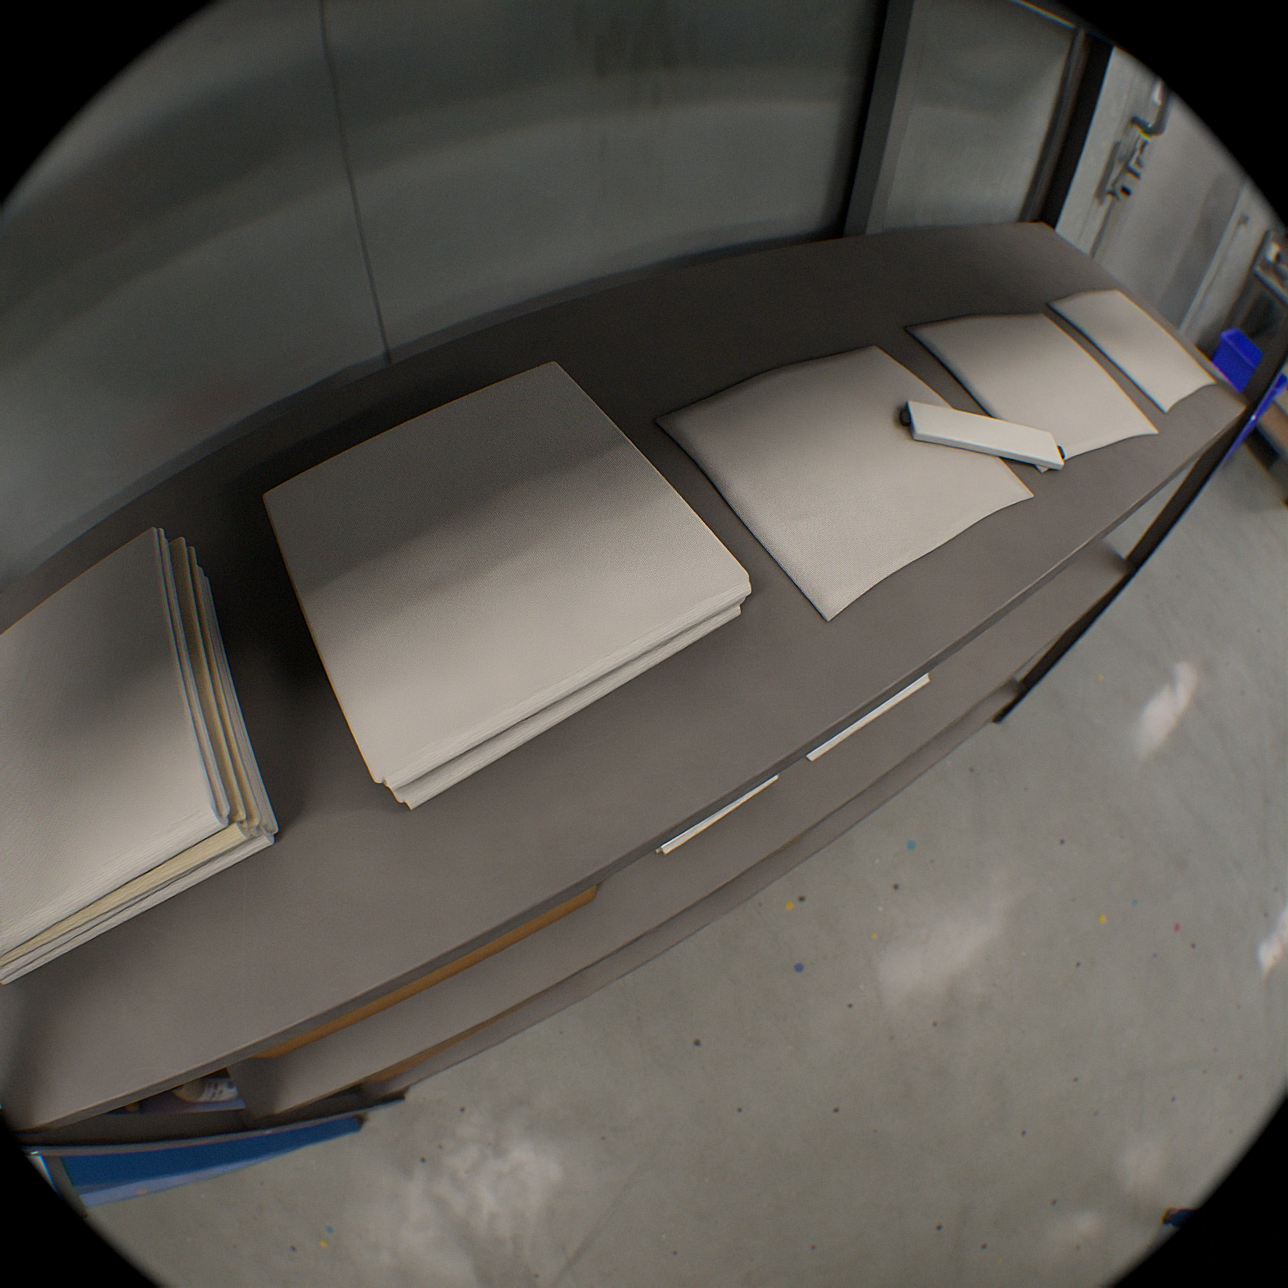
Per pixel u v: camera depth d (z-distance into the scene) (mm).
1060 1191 925
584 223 595
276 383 550
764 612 416
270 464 468
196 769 281
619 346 534
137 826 265
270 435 484
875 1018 1152
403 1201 949
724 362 529
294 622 403
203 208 373
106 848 257
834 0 448
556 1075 1097
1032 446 490
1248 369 1629
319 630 353
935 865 1297
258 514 445
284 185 402
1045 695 1488
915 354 555
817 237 756
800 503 455
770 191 662
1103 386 566
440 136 442
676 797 361
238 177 371
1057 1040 1102
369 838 343
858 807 1231
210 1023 286
